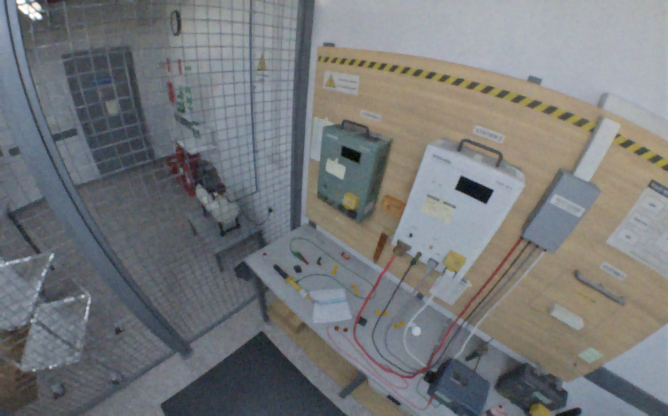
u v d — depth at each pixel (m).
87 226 0.621
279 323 1.505
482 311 0.848
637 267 0.387
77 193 0.564
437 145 0.633
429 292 1.021
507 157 0.604
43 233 1.912
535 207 0.583
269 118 1.470
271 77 1.298
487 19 0.524
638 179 0.349
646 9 0.211
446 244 0.711
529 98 0.498
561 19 0.387
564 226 0.493
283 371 1.363
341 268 1.236
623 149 0.362
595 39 0.348
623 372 0.468
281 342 1.543
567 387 0.674
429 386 0.722
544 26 0.428
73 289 1.498
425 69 0.669
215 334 1.513
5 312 0.533
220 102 1.874
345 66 0.865
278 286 1.097
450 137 0.708
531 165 0.560
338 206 1.014
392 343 0.894
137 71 2.744
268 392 1.232
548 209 0.514
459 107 0.649
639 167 0.340
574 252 0.532
